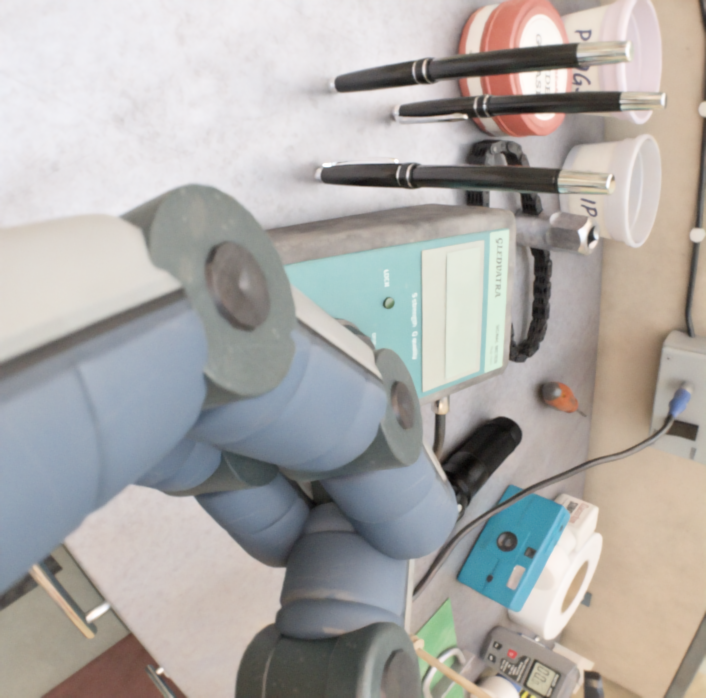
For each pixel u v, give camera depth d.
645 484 0.637
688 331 0.498
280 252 0.193
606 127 0.473
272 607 0.298
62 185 0.166
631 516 0.676
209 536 0.251
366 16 0.238
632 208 0.456
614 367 0.595
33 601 0.949
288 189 0.234
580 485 0.690
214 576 0.260
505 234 0.258
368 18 0.239
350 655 0.053
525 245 0.387
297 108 0.226
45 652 0.988
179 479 0.056
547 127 0.317
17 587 0.917
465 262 0.245
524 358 0.418
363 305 0.219
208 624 0.264
